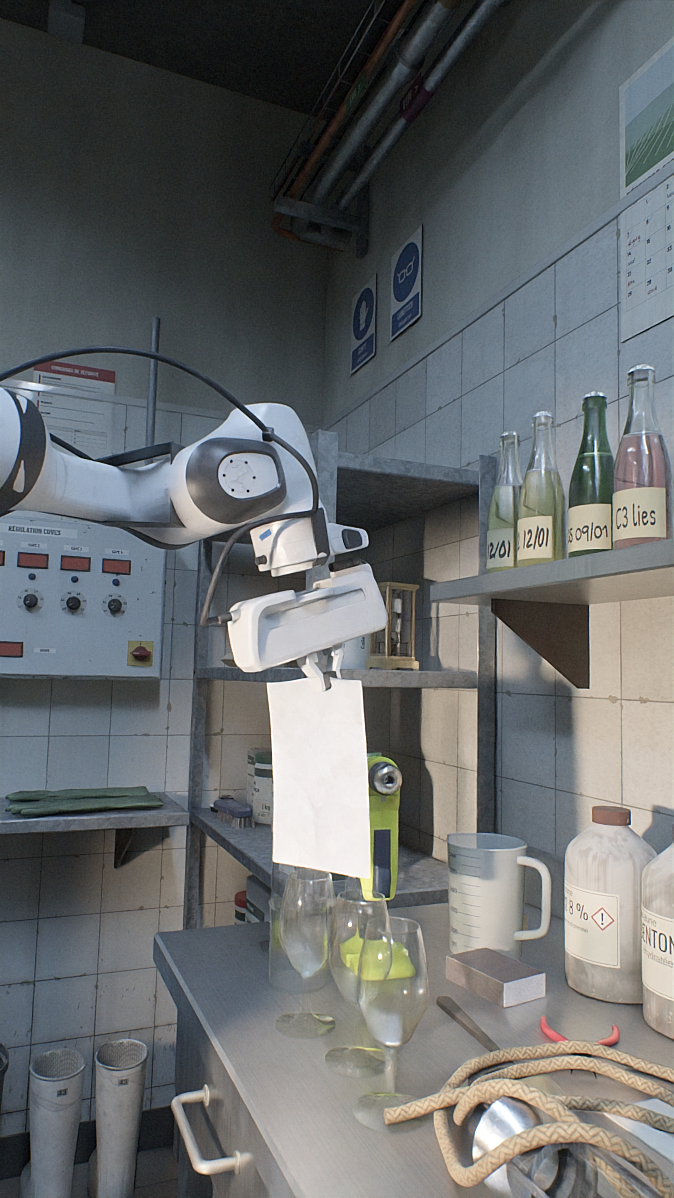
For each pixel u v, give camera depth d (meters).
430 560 1.729
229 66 2.288
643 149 1.192
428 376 1.788
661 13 1.182
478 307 1.600
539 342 1.408
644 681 1.129
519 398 1.455
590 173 1.312
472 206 1.661
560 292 1.361
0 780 1.990
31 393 2.090
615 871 0.921
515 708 1.410
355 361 2.185
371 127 1.809
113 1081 1.722
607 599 1.156
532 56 1.489
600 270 1.269
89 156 2.202
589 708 1.232
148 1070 2.074
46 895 2.011
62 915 2.022
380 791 1.005
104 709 2.101
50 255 2.140
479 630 1.456
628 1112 0.667
